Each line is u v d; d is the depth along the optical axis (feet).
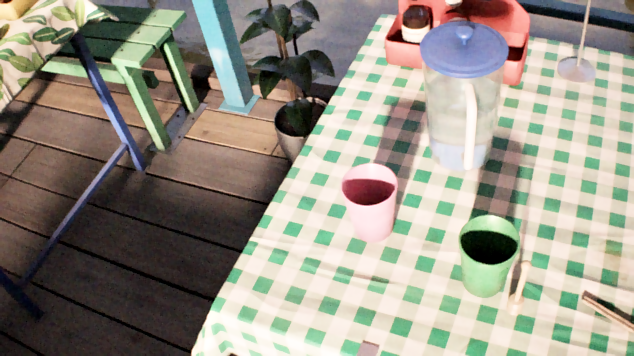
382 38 3.690
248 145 6.726
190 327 5.300
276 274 2.664
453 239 2.642
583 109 3.043
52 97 8.015
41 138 7.442
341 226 2.785
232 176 6.448
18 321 5.577
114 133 7.248
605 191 2.674
